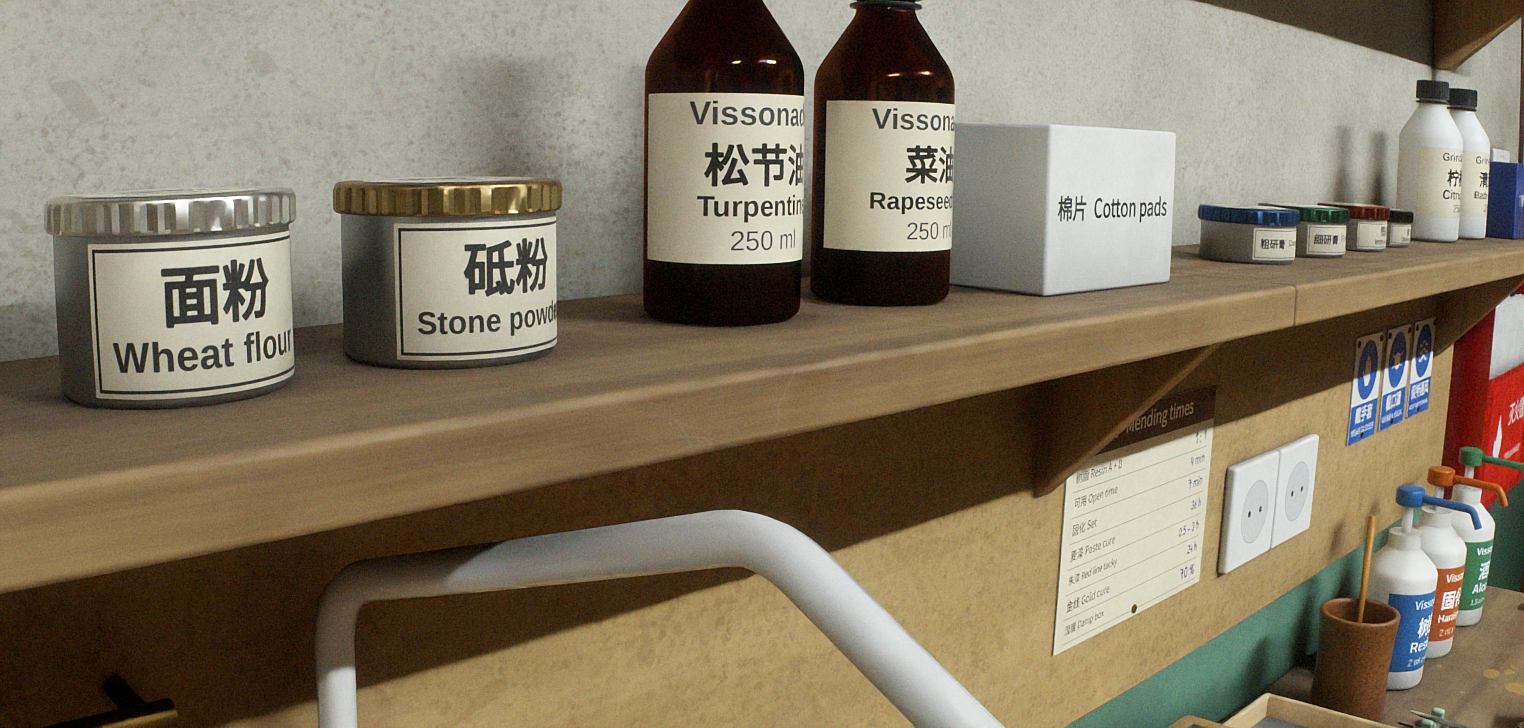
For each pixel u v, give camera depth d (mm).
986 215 593
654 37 557
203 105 421
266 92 437
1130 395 727
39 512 242
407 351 374
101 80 393
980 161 592
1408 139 1060
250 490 277
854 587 300
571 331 453
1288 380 1041
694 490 583
